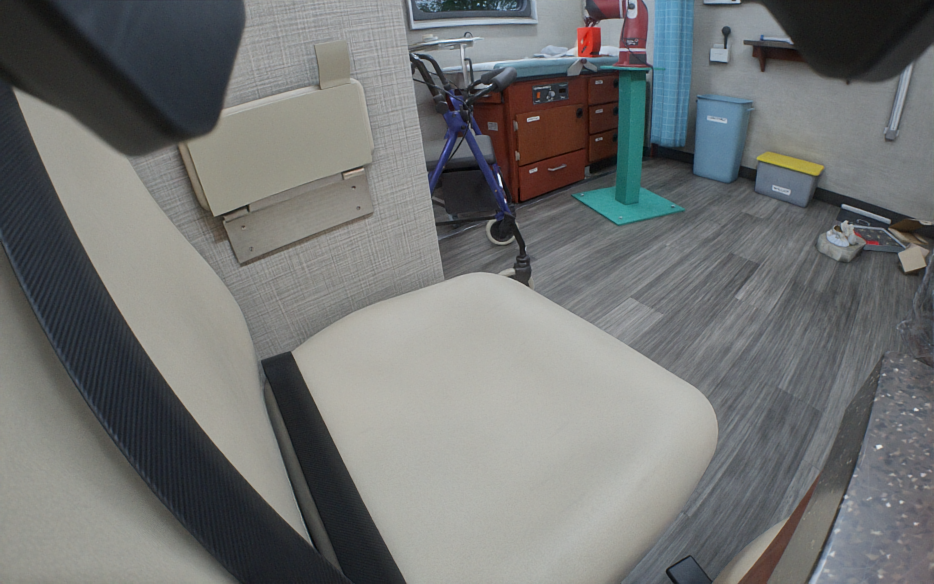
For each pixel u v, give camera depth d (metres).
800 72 1.702
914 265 1.132
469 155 1.190
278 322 0.597
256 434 0.321
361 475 0.371
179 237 0.383
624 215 1.915
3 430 0.081
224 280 0.518
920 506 0.065
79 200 0.225
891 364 0.108
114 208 0.281
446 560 0.285
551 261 1.626
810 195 1.802
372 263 0.661
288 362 0.506
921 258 1.110
